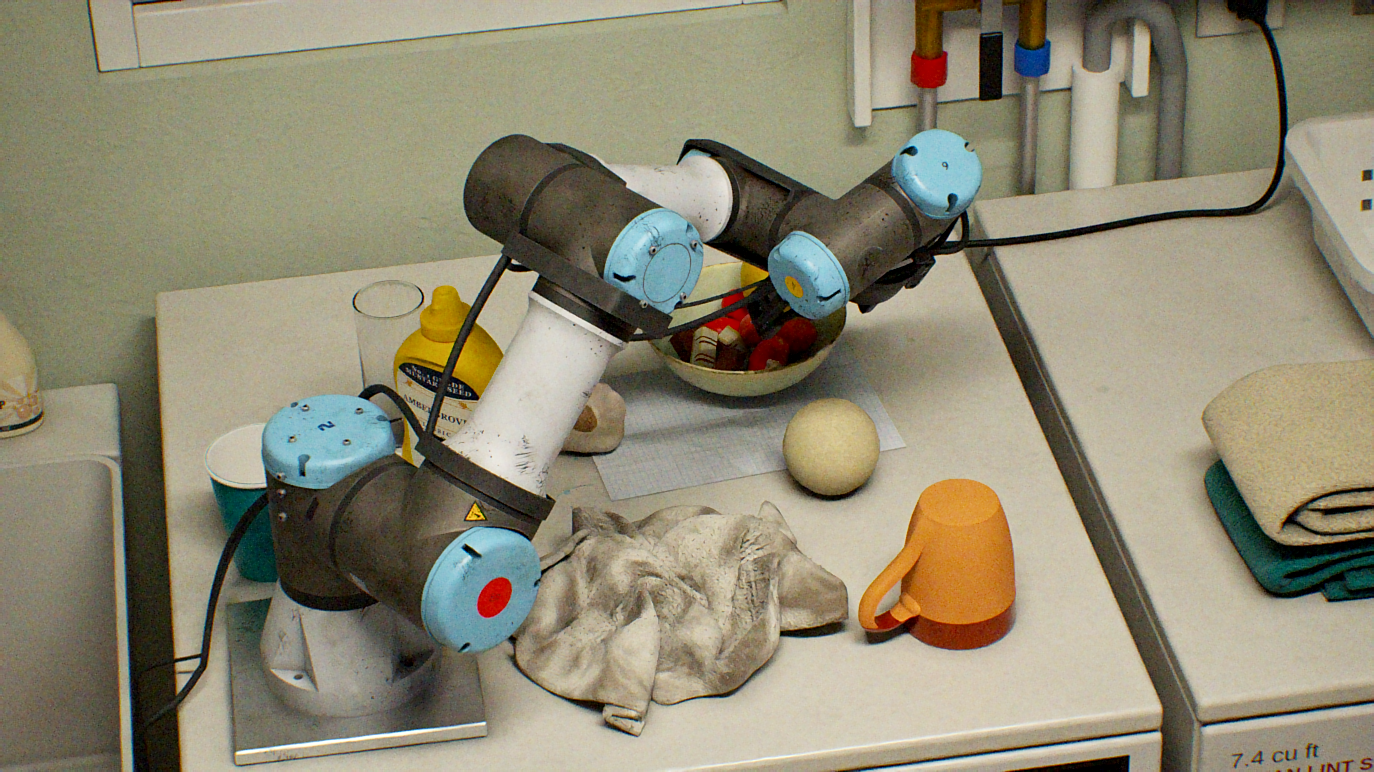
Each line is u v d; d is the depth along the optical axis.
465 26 2.886
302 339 2.838
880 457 2.669
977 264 2.999
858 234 2.413
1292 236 2.921
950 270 2.893
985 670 2.445
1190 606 2.498
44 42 2.810
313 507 2.318
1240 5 2.933
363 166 2.922
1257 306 2.831
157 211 2.914
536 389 2.262
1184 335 2.798
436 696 2.421
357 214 2.947
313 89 2.873
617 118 2.936
